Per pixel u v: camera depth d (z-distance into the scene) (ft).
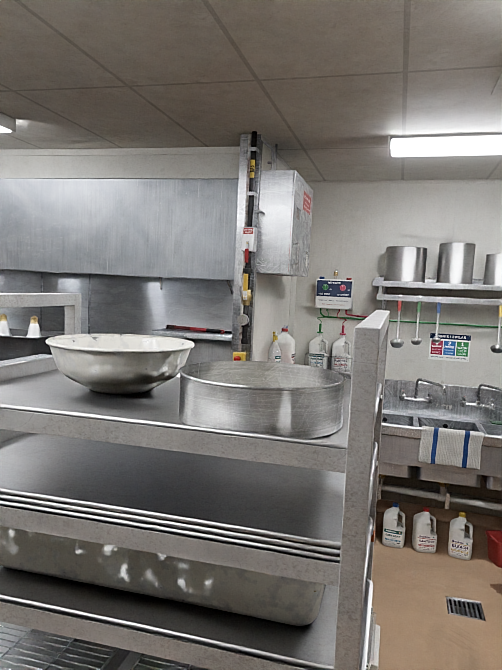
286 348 12.604
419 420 14.473
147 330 16.997
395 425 12.781
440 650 9.690
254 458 2.061
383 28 6.320
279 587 2.388
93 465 2.972
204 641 2.196
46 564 2.697
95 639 2.297
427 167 13.133
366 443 1.868
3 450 3.160
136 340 3.543
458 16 5.995
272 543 2.092
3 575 2.745
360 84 8.037
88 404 2.783
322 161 12.967
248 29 6.484
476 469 12.376
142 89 8.677
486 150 10.421
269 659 2.163
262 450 2.050
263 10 6.029
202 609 2.529
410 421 14.525
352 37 6.570
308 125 10.153
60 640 2.842
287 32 6.514
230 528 2.130
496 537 13.195
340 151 11.955
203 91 8.624
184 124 10.467
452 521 13.219
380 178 14.634
